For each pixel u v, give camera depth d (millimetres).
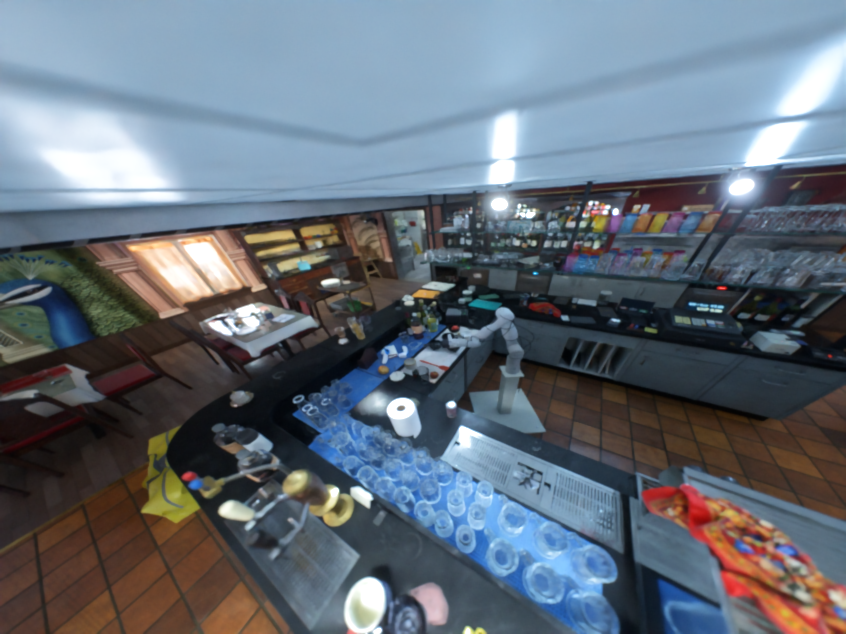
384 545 722
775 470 1610
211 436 1119
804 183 2398
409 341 1995
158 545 1457
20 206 605
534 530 829
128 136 162
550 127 215
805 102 194
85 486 1812
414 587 640
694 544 534
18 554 1460
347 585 651
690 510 546
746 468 1633
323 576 670
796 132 331
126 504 1679
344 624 591
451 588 634
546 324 2269
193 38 73
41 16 62
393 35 78
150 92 102
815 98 186
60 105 101
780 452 1712
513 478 1007
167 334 3564
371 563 688
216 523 802
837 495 1465
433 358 1768
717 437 1842
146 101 110
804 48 98
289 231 4565
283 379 1463
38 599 1277
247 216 1362
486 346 2510
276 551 541
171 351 3570
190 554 1407
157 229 1086
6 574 1379
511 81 116
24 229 824
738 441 1804
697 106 185
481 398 2338
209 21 67
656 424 1974
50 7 60
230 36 74
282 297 3461
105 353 3117
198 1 61
